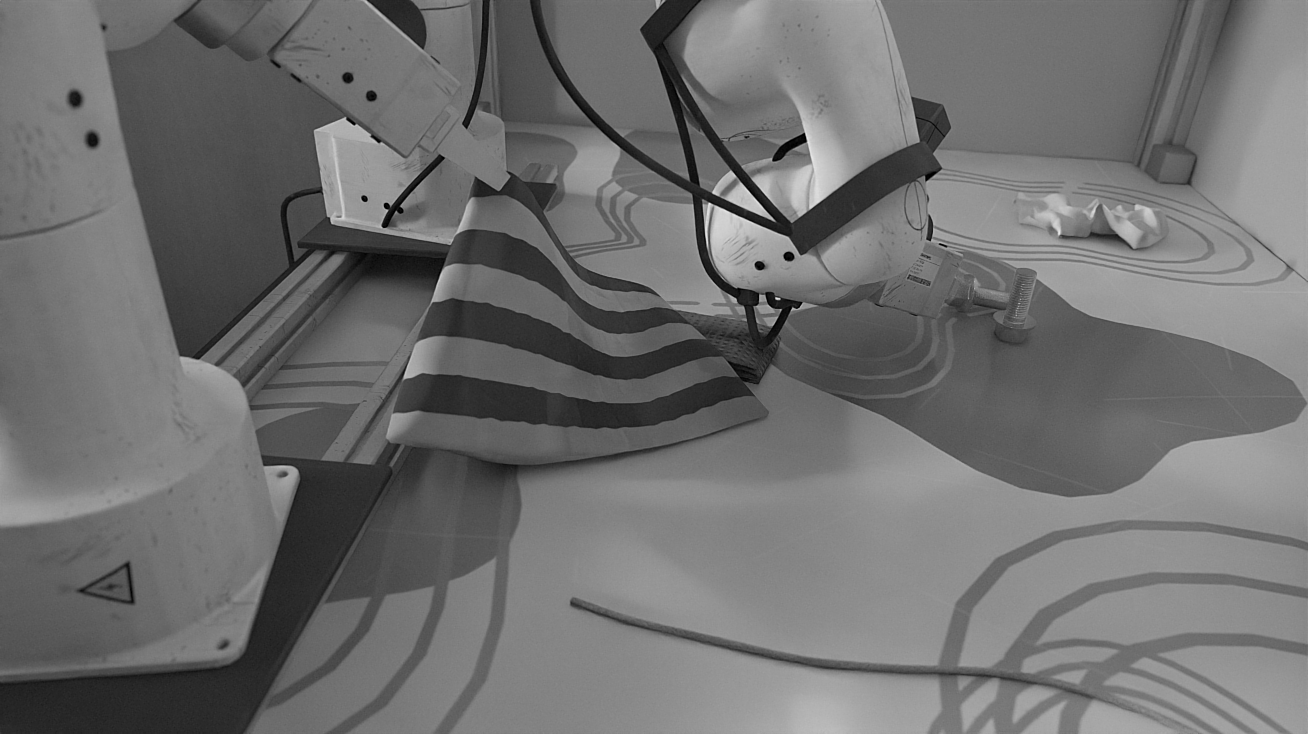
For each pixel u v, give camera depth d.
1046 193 1.015
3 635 0.341
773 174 0.496
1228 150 0.982
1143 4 1.042
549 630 0.433
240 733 0.337
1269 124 0.908
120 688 0.350
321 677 0.404
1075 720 0.398
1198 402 0.637
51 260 0.302
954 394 0.634
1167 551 0.498
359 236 0.743
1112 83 1.089
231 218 1.691
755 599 0.456
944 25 1.073
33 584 0.331
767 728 0.390
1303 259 0.838
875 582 0.469
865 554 0.488
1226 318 0.756
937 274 0.609
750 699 0.403
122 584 0.343
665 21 0.485
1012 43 1.076
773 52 0.453
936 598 0.461
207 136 1.613
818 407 0.613
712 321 0.681
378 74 0.443
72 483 0.335
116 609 0.347
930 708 0.402
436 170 0.721
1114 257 0.861
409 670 0.409
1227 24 1.000
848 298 0.557
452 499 0.515
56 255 0.303
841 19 0.443
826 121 0.452
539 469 0.542
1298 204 0.852
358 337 0.672
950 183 1.032
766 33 0.453
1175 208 0.990
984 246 0.872
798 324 0.716
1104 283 0.808
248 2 0.398
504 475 0.535
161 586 0.354
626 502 0.518
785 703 0.401
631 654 0.422
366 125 0.449
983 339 0.706
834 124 0.450
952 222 0.924
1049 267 0.834
